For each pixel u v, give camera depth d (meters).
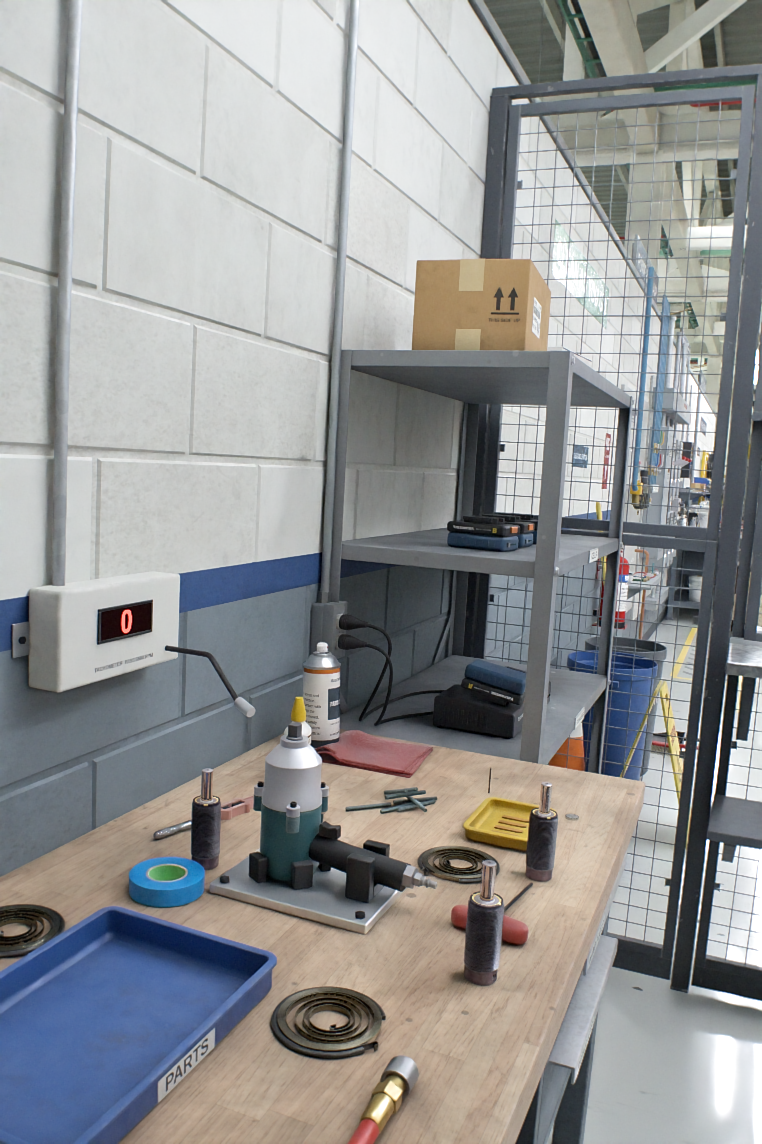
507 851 1.209
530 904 1.060
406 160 1.970
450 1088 0.729
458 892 1.082
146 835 1.194
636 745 3.730
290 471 1.622
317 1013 0.823
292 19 1.469
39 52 0.981
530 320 1.700
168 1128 0.664
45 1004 0.800
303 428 1.652
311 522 1.718
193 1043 0.719
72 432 1.099
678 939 2.464
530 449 3.273
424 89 2.025
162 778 1.345
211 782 1.101
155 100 1.174
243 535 1.494
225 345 1.389
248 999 0.808
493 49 2.457
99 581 1.138
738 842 2.113
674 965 2.474
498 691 1.813
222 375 1.390
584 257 3.850
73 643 1.064
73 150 1.021
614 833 1.288
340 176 1.687
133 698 1.262
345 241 1.684
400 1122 0.686
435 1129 0.680
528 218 2.955
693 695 2.407
